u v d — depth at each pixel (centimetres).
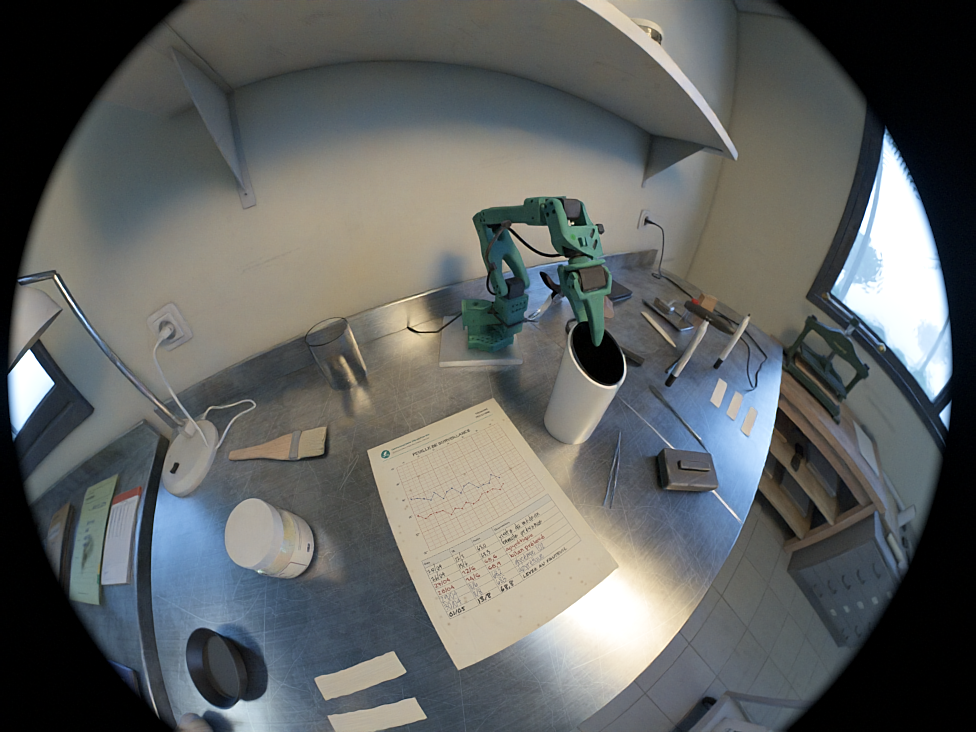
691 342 33.7
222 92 9.4
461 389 41.1
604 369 30.8
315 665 11.9
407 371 44.0
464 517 26.6
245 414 35.6
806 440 70.1
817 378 54.6
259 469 28.5
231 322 32.4
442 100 28.1
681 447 31.5
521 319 43.1
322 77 17.2
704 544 20.5
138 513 15.4
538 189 49.2
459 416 37.0
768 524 73.9
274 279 33.7
